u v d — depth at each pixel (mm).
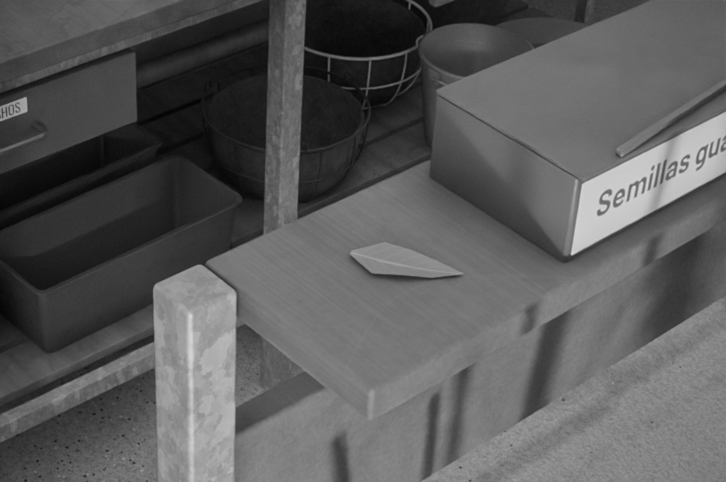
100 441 2749
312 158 2816
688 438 2837
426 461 981
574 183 779
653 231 833
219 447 822
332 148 2825
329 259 798
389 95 3173
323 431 890
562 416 2868
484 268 799
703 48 885
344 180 3001
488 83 839
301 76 2515
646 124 815
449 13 3376
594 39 886
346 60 3076
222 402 806
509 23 3415
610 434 2836
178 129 3112
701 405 2911
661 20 909
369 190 849
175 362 784
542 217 805
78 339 2581
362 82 3109
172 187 2797
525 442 2808
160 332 785
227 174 2901
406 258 801
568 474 2748
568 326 1021
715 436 2845
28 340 2578
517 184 810
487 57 3130
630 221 830
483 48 3124
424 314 767
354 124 2969
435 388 948
